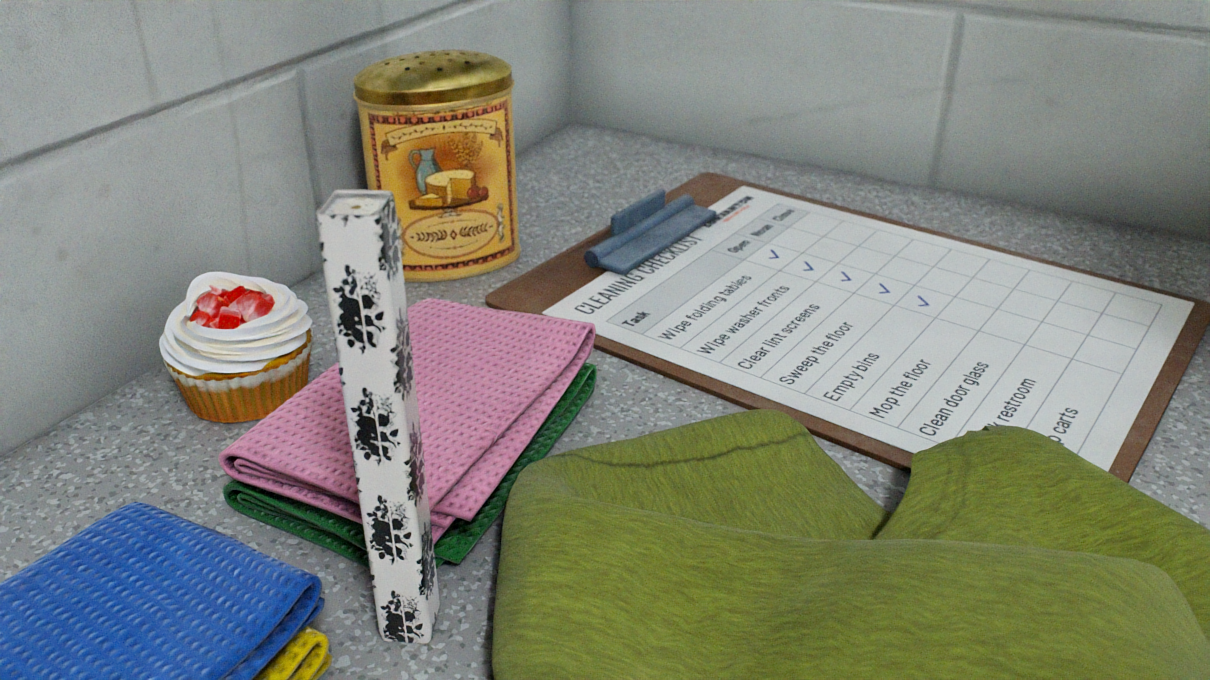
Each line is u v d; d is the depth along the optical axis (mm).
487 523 400
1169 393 480
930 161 696
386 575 344
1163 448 449
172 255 514
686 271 589
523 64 746
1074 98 635
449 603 375
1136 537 375
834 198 686
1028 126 655
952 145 684
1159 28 596
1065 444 446
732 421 436
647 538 355
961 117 673
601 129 806
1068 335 524
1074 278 577
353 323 296
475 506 378
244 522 415
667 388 494
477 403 429
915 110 686
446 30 660
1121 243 623
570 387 468
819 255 605
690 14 736
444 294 578
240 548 350
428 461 395
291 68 553
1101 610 300
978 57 652
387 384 306
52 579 342
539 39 757
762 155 756
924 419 463
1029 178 669
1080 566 314
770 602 339
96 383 493
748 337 526
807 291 567
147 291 506
